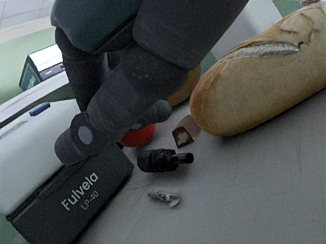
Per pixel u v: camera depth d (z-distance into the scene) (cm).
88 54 6.3
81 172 16.5
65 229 13.6
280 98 10.8
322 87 10.1
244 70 11.3
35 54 173.7
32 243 11.4
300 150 8.1
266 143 10.5
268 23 26.0
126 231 11.8
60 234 13.1
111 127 6.8
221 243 6.9
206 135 17.3
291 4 36.4
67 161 8.3
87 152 7.4
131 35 5.6
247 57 11.3
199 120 14.0
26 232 11.4
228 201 8.8
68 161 8.3
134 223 12.2
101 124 6.8
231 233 7.0
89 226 15.8
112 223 13.9
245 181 9.2
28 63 172.6
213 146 14.7
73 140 7.6
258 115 11.7
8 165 12.4
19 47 220.6
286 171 7.8
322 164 6.5
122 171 19.5
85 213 15.3
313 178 6.4
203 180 11.7
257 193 8.0
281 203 6.6
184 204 10.8
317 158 7.0
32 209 12.5
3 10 171.4
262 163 9.4
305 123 9.4
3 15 178.5
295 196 6.4
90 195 16.3
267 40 10.8
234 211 8.0
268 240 5.6
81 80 7.1
